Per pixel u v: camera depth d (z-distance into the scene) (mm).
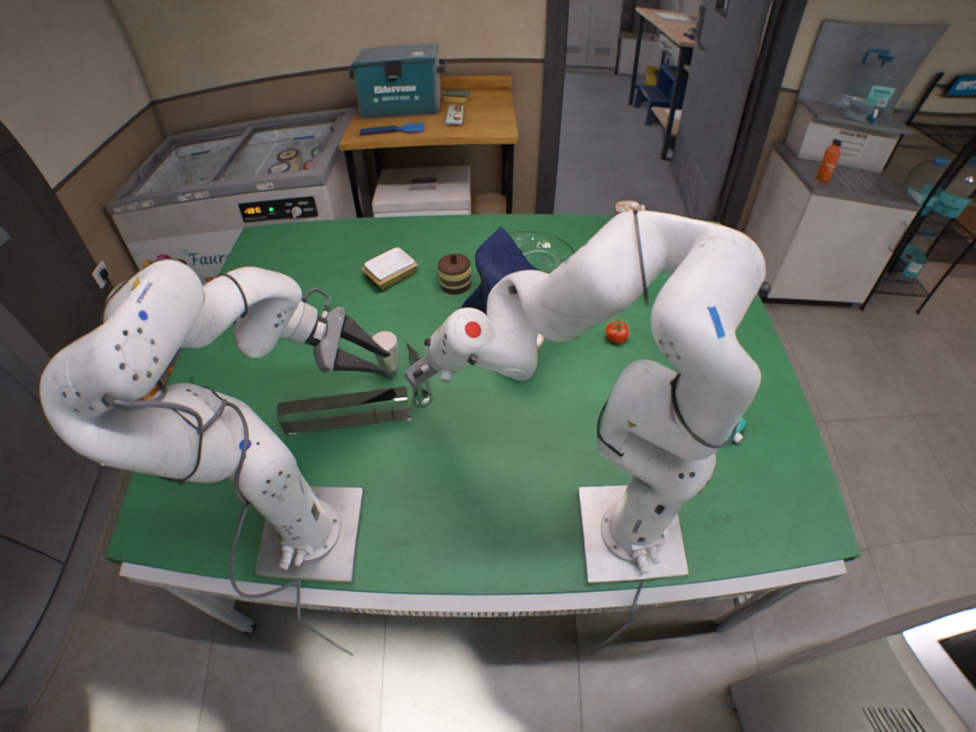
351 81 1922
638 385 607
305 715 1292
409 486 998
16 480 1352
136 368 429
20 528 1354
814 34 1654
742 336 1250
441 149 2199
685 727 1255
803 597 1485
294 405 1030
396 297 1345
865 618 1406
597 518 933
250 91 1908
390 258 1399
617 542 883
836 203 1856
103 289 1708
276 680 1356
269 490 679
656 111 3478
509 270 1193
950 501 1662
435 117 1751
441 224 1555
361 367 964
